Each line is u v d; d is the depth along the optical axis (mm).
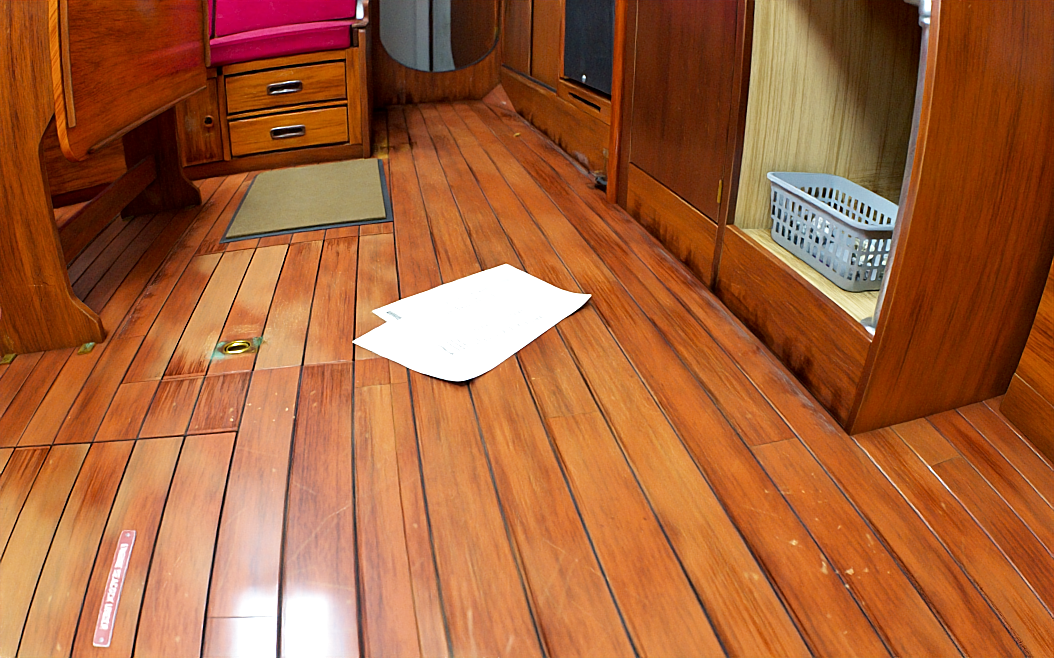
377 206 1426
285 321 971
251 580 533
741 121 918
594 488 666
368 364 867
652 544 596
